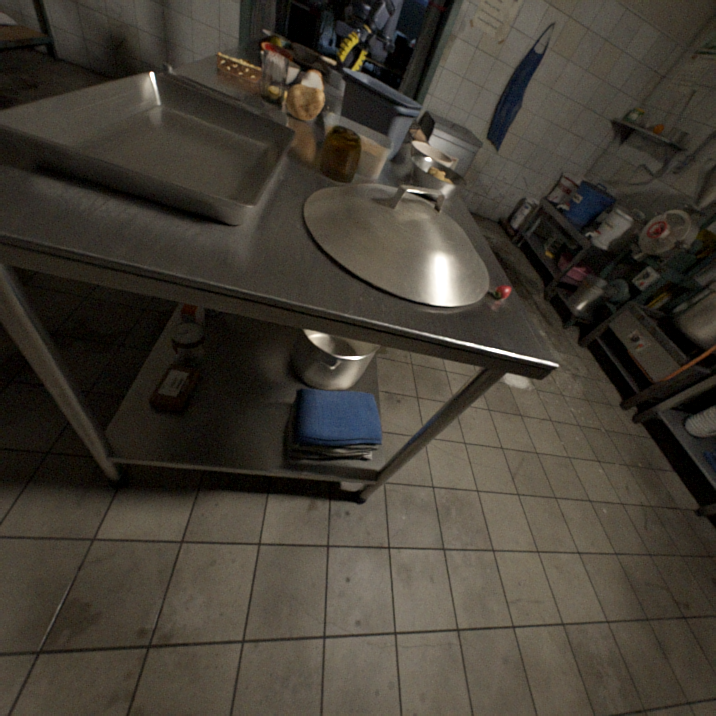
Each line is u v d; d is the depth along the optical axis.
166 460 0.759
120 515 0.816
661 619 1.138
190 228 0.389
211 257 0.367
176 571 0.783
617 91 2.818
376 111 0.793
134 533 0.802
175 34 2.454
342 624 0.825
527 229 3.590
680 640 1.111
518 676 0.881
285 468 0.841
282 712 0.692
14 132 0.326
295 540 0.912
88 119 0.444
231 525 0.883
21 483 0.792
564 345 2.259
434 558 1.010
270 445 0.868
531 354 0.468
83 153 0.341
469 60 2.627
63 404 0.549
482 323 0.478
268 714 0.683
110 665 0.654
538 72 2.701
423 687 0.798
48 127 0.388
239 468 0.803
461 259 0.500
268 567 0.850
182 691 0.664
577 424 1.713
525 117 2.939
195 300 0.355
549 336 2.271
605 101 2.869
